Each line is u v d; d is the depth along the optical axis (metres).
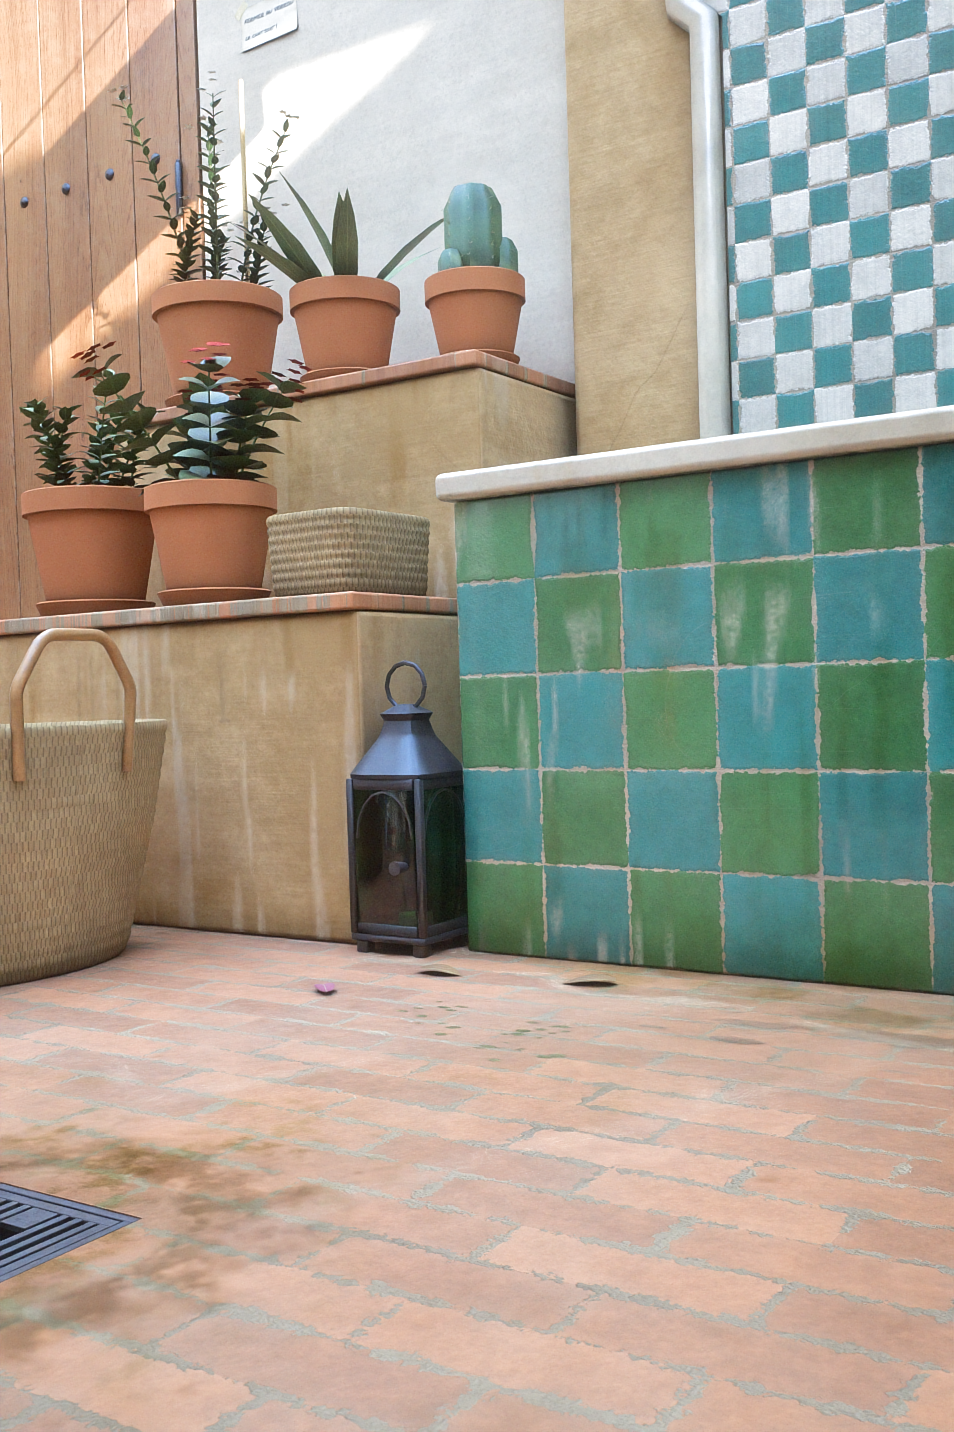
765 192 1.764
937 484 1.220
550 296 2.016
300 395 1.920
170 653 1.709
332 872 1.582
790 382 1.755
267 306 2.090
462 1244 0.714
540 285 2.024
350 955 1.510
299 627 1.595
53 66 2.566
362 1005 1.267
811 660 1.288
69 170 2.553
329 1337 0.615
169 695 1.712
